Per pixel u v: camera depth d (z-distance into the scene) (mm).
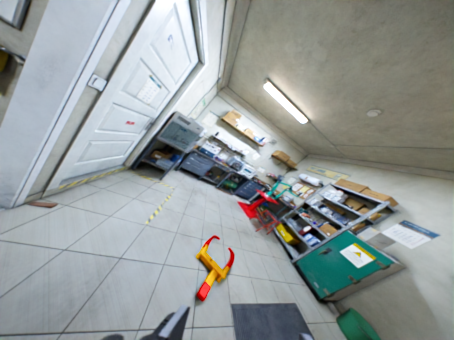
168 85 1168
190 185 2403
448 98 893
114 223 981
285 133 3194
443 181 1511
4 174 643
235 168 2971
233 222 1996
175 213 1461
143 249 922
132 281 733
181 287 835
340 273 1374
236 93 2622
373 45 852
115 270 736
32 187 756
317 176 2942
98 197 1112
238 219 2188
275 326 925
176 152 3091
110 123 944
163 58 892
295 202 2900
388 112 1226
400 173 1860
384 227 1610
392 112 1204
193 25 889
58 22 451
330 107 1572
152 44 752
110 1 447
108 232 900
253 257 1493
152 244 991
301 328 1015
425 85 896
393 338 1117
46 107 550
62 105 562
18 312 481
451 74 783
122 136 1181
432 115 1045
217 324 762
